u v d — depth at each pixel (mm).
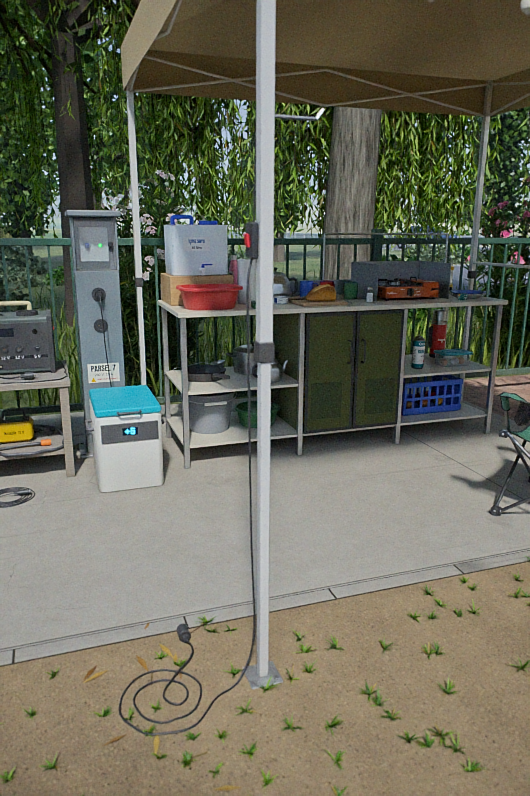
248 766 1429
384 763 1439
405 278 3843
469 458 3355
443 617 1978
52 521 2614
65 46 6678
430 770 1421
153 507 2748
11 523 2596
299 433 3353
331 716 1575
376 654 1805
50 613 1991
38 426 3196
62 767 1425
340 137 5503
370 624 1941
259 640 1674
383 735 1517
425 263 3791
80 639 1862
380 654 1805
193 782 1387
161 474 2969
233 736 1512
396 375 3443
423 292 3553
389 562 2303
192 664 1760
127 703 1616
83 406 3430
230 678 1706
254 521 2620
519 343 5810
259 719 1565
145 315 4590
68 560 2308
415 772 1415
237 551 2376
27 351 3047
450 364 3773
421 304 3373
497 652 1817
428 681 1699
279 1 2876
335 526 2579
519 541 2464
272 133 1346
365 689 1668
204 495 2874
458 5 3058
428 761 1445
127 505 2767
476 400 4497
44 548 2394
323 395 3323
